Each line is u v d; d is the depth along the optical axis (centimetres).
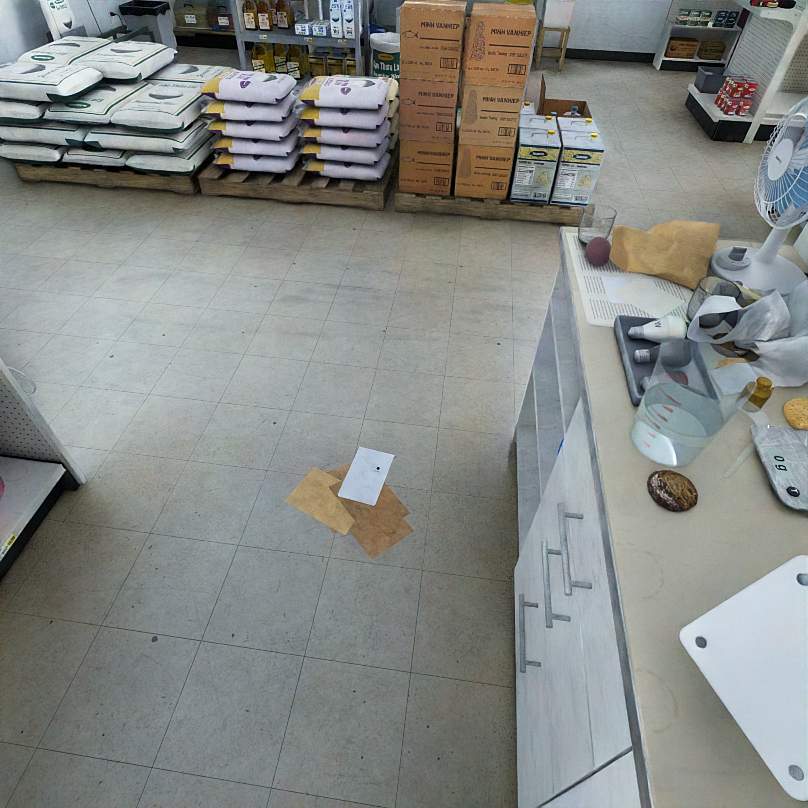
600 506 82.0
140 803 124.5
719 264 125.5
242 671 145.1
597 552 82.3
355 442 202.9
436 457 198.7
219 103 314.8
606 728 70.5
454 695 142.1
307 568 166.5
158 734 134.3
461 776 129.6
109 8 506.1
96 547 169.9
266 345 241.8
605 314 114.0
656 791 55.4
